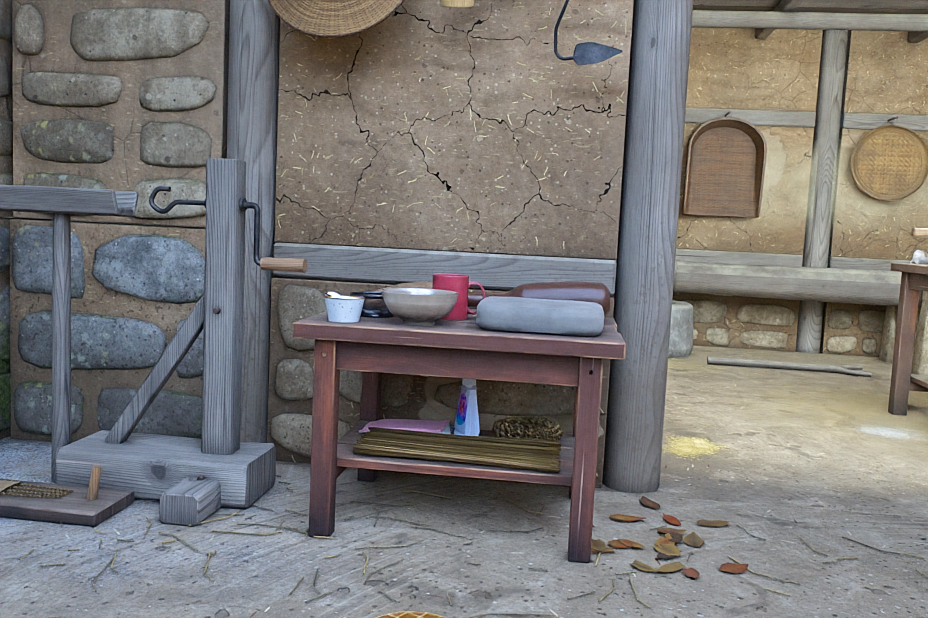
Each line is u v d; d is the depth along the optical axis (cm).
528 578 157.4
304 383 220.9
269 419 224.6
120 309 226.9
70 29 223.0
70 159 225.3
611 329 180.2
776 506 207.8
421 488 208.2
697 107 501.9
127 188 225.1
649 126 204.1
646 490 213.4
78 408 230.2
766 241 504.1
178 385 226.9
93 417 230.8
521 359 164.8
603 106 207.7
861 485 229.5
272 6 200.6
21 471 206.0
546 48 208.1
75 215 227.6
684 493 214.4
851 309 500.4
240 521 179.5
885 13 452.2
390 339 163.4
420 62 212.2
